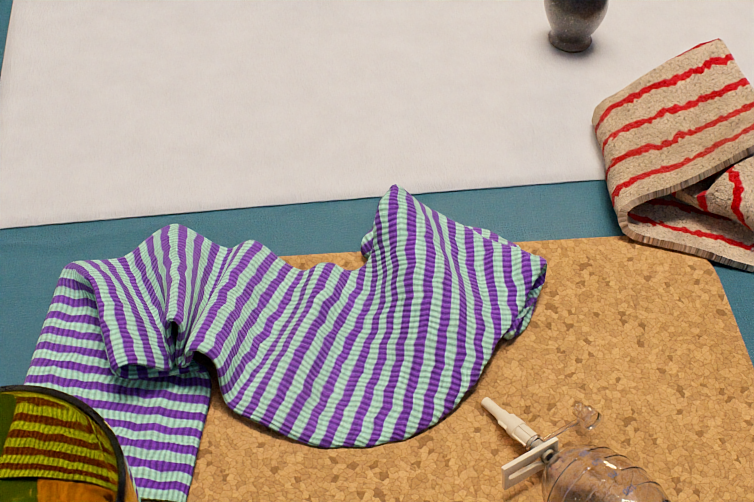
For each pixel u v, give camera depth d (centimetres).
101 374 46.9
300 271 51.1
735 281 52.5
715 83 56.8
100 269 49.2
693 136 55.0
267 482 44.1
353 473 44.5
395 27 64.6
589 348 49.1
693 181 53.0
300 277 50.8
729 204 52.6
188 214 54.2
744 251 53.2
